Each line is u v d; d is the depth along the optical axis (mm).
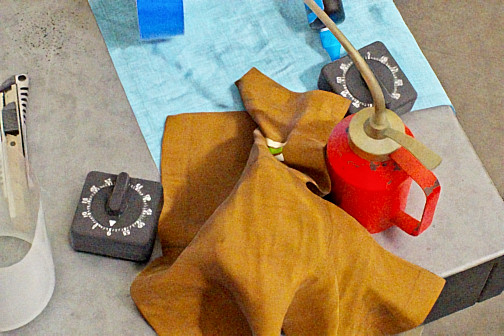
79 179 1090
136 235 1025
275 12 1186
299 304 987
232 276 947
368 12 1185
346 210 1038
